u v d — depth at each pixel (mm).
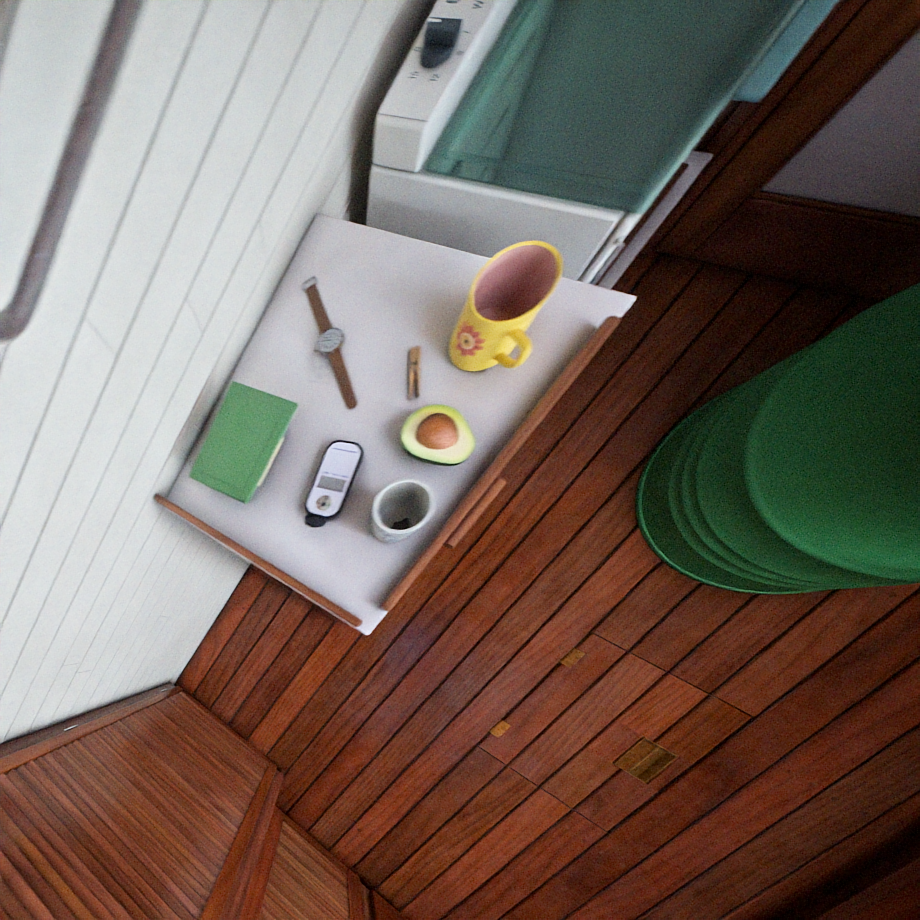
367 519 594
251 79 396
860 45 637
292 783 1532
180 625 1296
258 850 969
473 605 1237
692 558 976
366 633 606
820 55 666
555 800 1185
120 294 422
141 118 340
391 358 565
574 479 1118
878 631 907
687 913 1078
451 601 1262
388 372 568
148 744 1084
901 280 825
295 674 1502
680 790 1067
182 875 748
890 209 762
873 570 716
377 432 580
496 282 467
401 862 1383
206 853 835
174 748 1138
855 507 652
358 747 1417
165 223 415
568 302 480
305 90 454
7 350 366
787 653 968
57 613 686
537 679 1182
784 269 907
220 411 609
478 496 510
